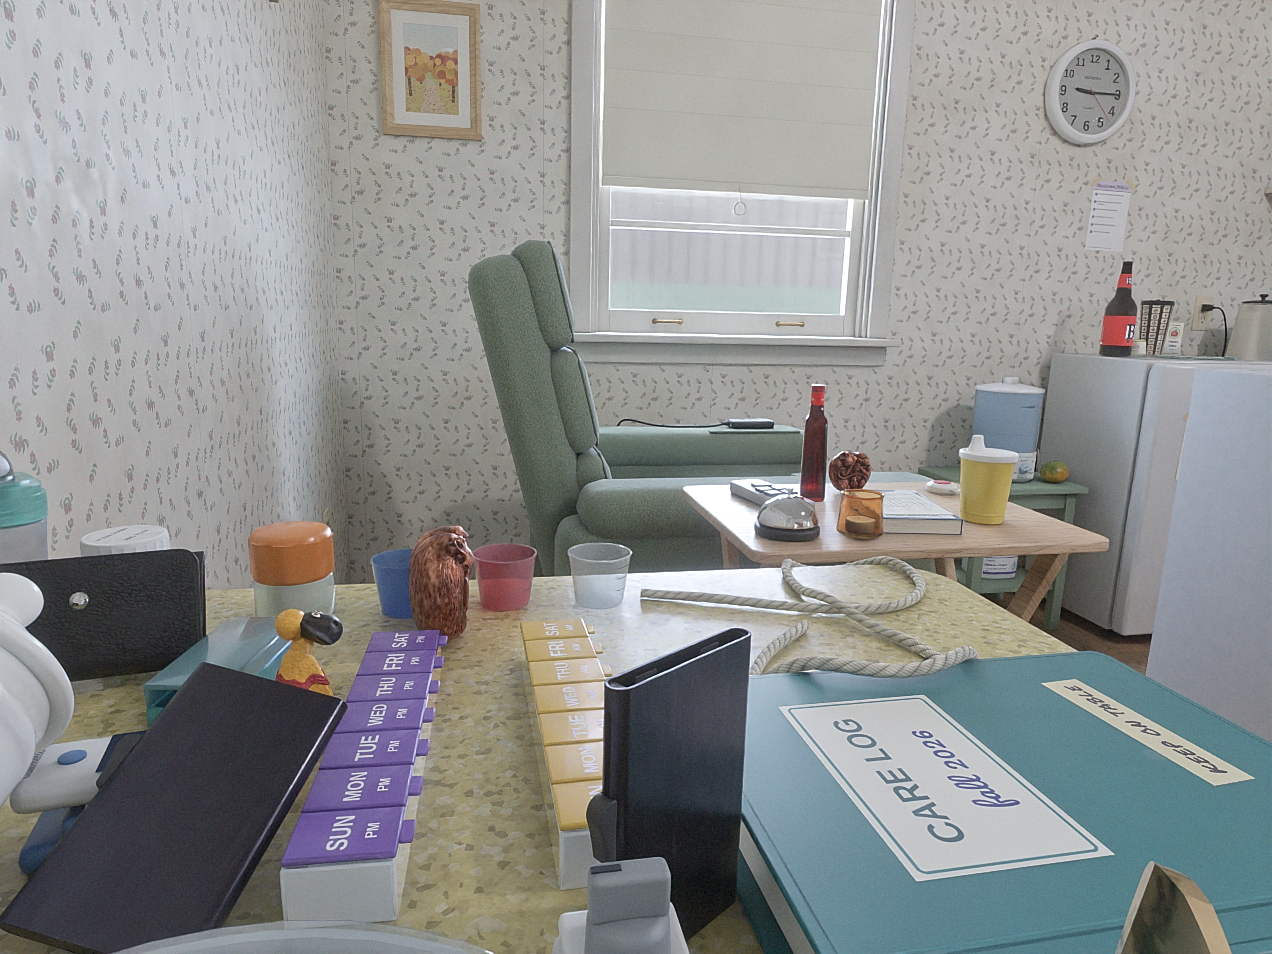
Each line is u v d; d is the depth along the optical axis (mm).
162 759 279
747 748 313
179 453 1026
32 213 692
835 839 260
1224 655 1528
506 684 433
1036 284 2612
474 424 2360
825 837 261
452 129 2178
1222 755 317
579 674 392
